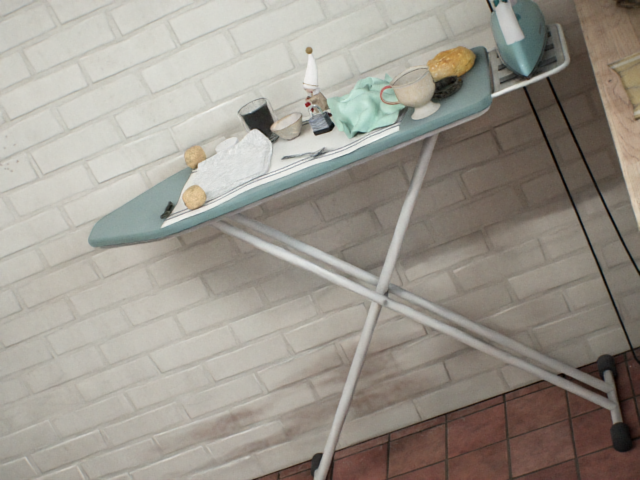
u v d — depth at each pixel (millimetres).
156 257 3390
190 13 3095
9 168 3306
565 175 3205
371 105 2859
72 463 3697
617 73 2480
